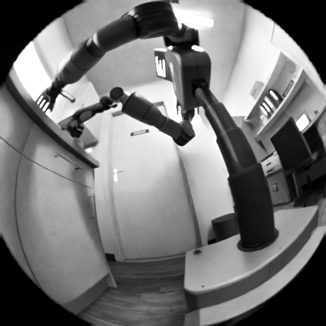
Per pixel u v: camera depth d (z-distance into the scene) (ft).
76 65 0.636
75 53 0.502
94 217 1.701
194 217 3.449
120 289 1.146
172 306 0.663
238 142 1.279
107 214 3.392
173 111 5.022
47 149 0.989
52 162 1.076
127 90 6.007
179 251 3.078
